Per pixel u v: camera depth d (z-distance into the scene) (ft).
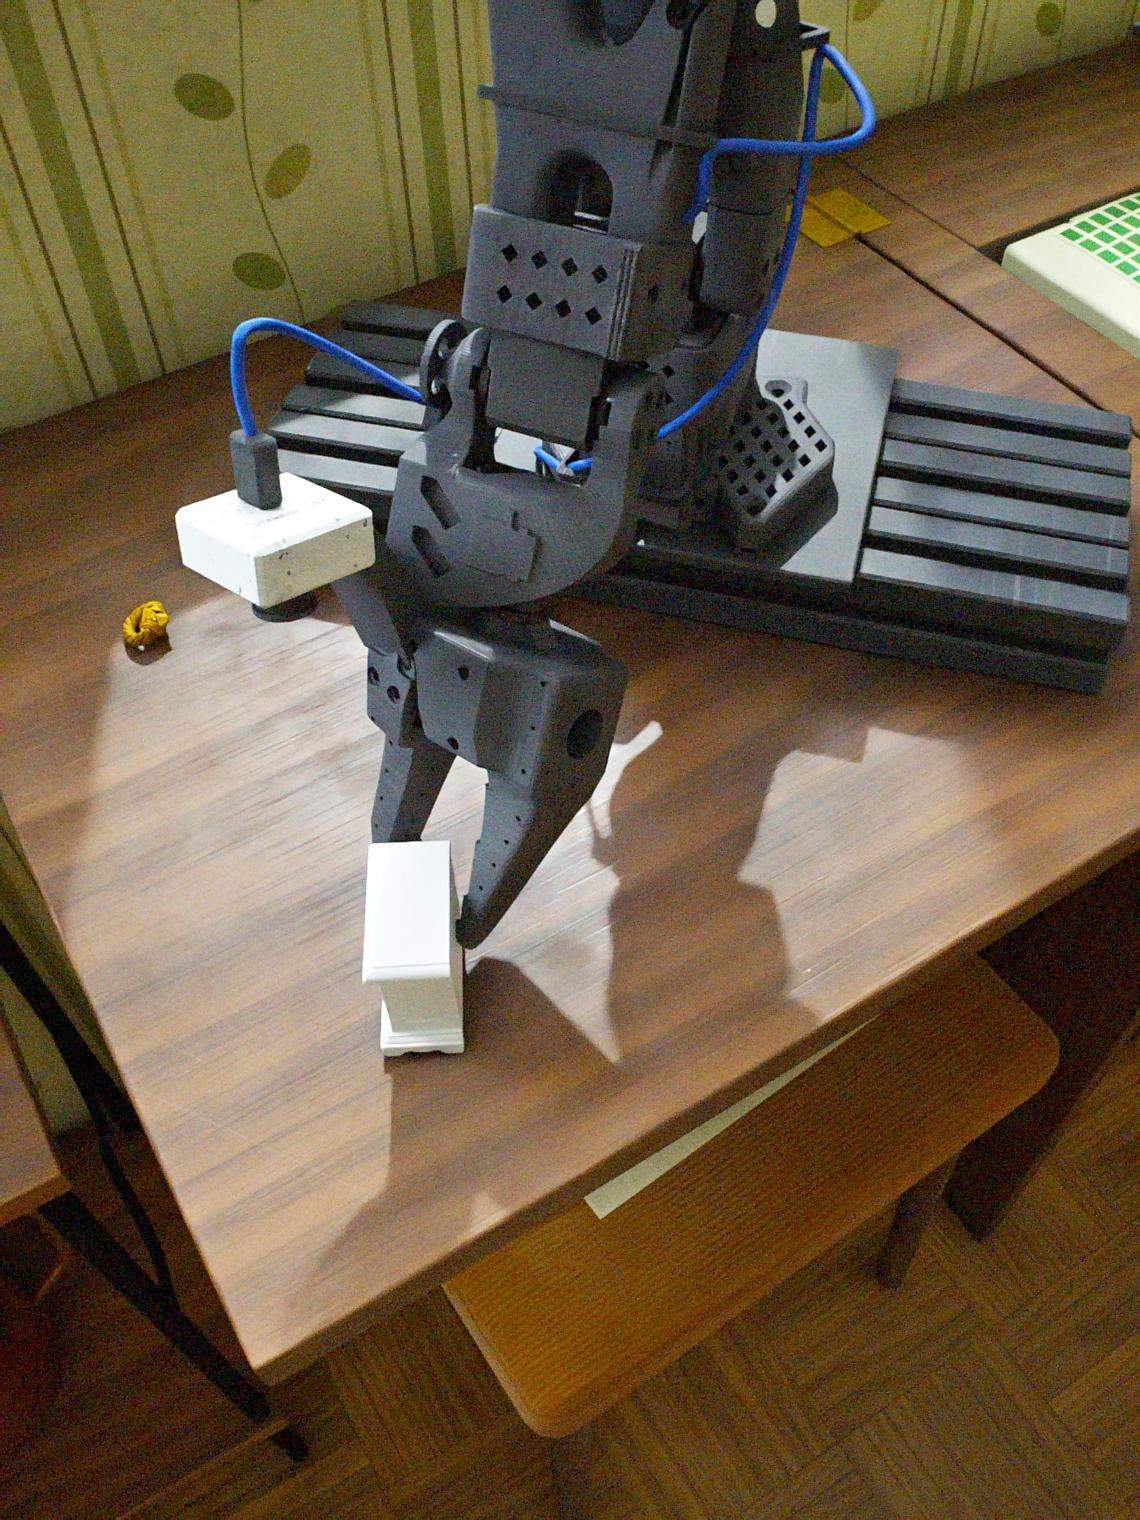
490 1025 1.363
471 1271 2.169
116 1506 2.856
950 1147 2.331
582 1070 1.330
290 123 1.945
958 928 1.422
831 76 2.432
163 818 1.535
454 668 1.174
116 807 1.546
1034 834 1.496
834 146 1.024
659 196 1.029
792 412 1.648
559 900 1.455
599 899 1.455
